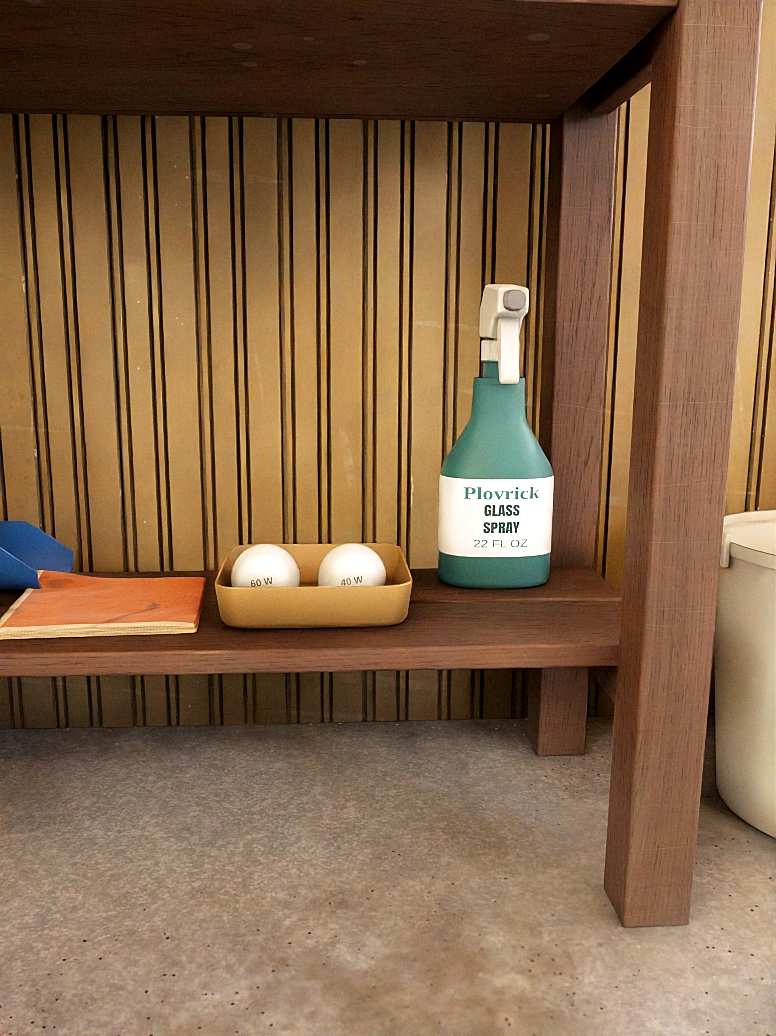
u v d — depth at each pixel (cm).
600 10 53.2
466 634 66.6
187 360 89.5
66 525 91.9
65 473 90.8
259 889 68.4
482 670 98.4
